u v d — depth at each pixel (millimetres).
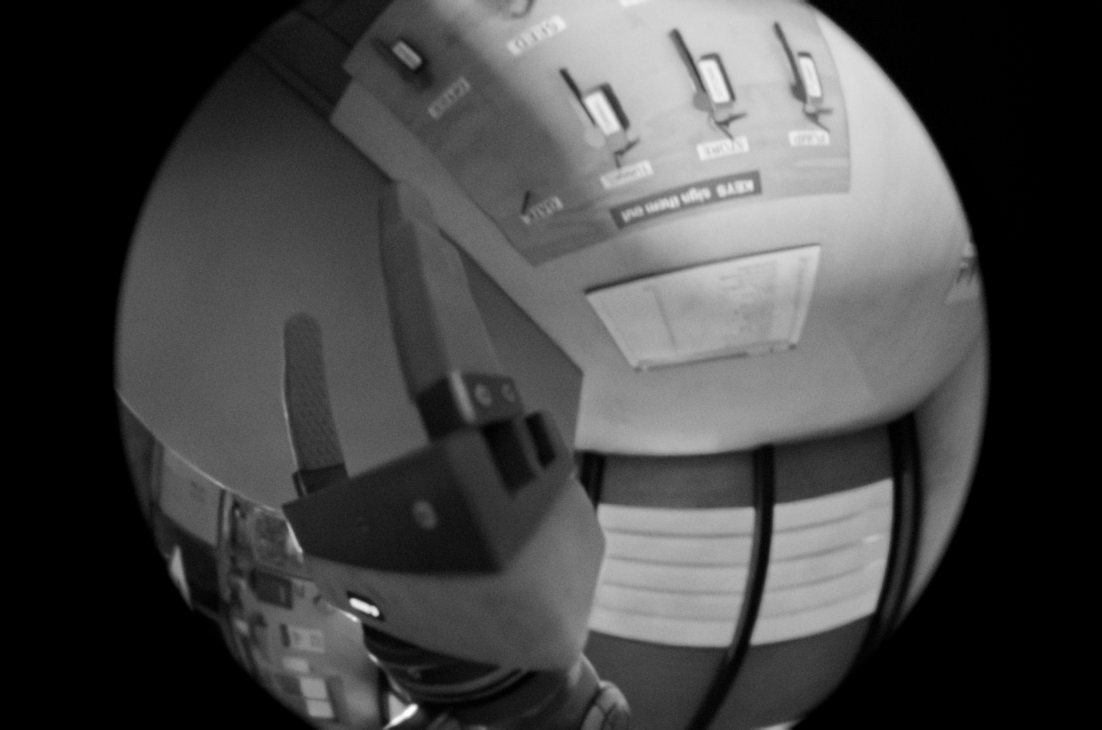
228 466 101
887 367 359
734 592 914
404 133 230
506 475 51
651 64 128
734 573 994
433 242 61
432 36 106
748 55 77
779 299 349
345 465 87
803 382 554
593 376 746
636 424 1071
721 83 114
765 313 388
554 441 65
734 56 86
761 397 679
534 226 336
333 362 227
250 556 789
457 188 312
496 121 209
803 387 576
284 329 80
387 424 274
